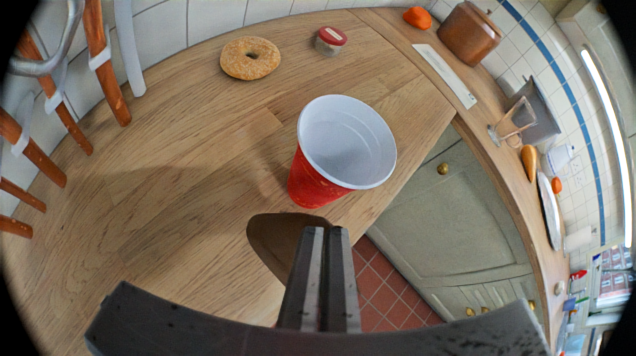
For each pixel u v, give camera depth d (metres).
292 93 0.308
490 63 0.715
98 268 0.142
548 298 0.402
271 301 0.205
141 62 0.227
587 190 0.472
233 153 0.249
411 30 0.561
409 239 0.920
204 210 0.217
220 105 0.266
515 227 0.499
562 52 0.342
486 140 0.462
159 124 0.229
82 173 0.166
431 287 1.000
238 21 0.314
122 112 0.189
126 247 0.169
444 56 0.570
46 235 0.102
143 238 0.181
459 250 0.733
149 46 0.217
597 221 0.404
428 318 1.193
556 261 0.500
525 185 0.493
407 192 0.781
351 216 0.268
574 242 0.516
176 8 0.199
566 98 0.449
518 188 0.461
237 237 0.219
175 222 0.201
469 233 0.660
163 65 0.258
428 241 0.838
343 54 0.383
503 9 0.482
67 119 0.109
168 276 0.178
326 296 0.054
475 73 0.638
